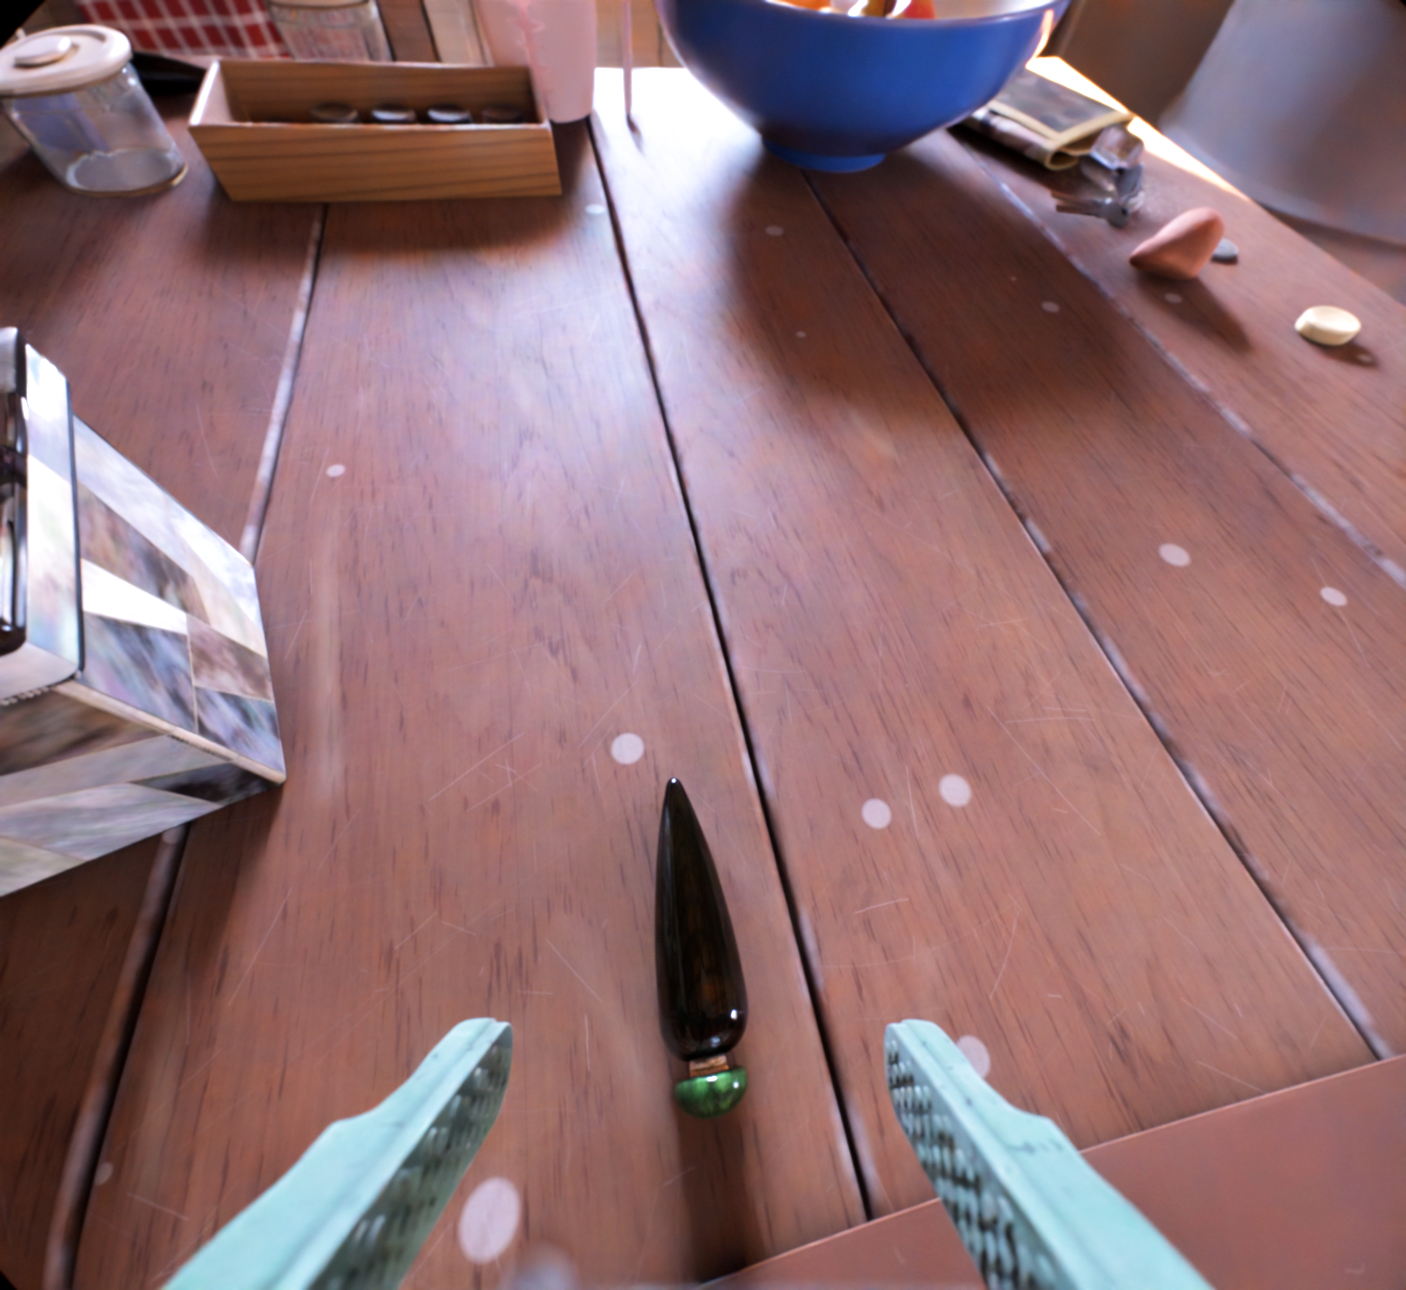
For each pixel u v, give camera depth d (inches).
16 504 4.85
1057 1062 6.25
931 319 13.47
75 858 6.56
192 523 7.71
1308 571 10.06
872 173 17.24
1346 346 13.64
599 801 7.37
